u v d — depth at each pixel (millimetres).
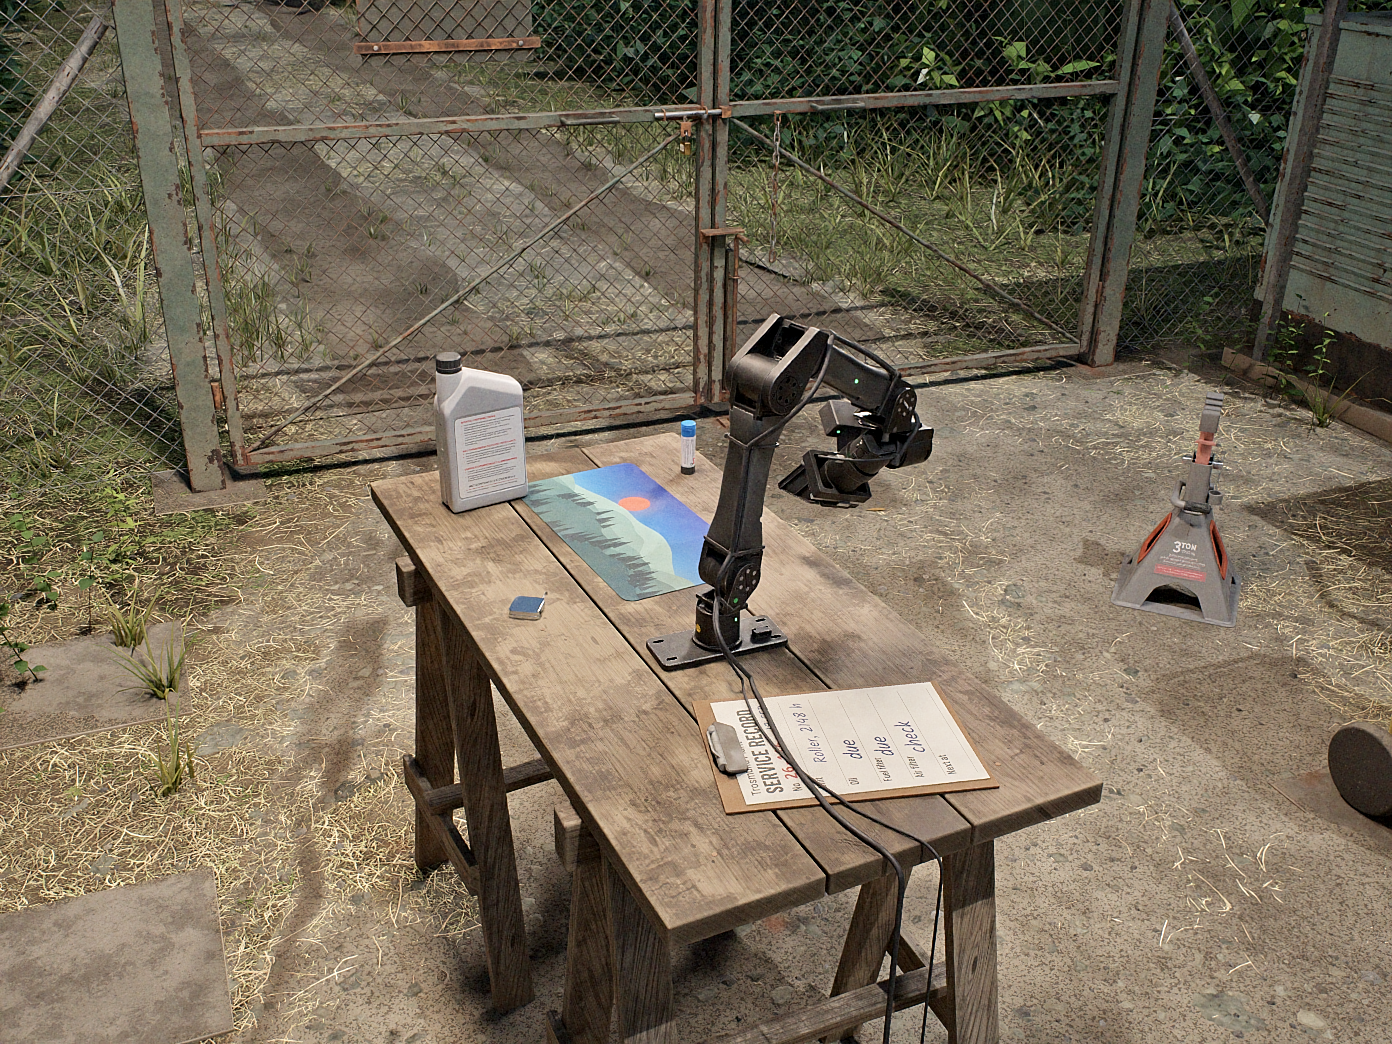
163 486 4236
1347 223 4750
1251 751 3082
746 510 1809
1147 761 3043
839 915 2592
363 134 3939
